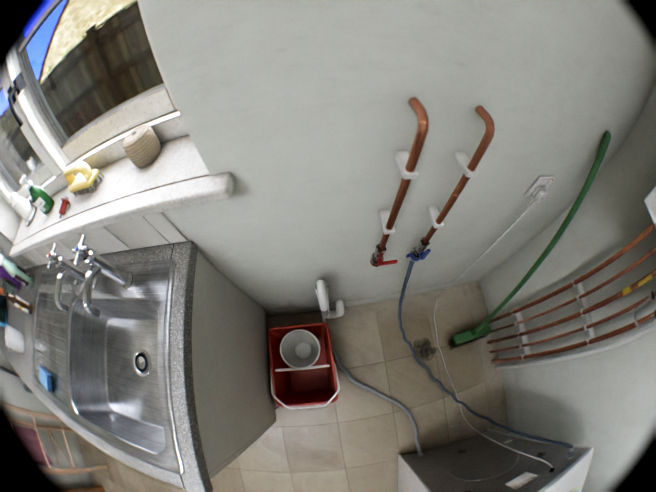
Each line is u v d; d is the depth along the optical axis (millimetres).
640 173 251
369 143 349
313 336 1005
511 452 520
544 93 246
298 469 851
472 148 373
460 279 1246
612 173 389
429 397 1061
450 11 163
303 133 317
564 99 245
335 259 716
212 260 613
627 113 199
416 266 892
